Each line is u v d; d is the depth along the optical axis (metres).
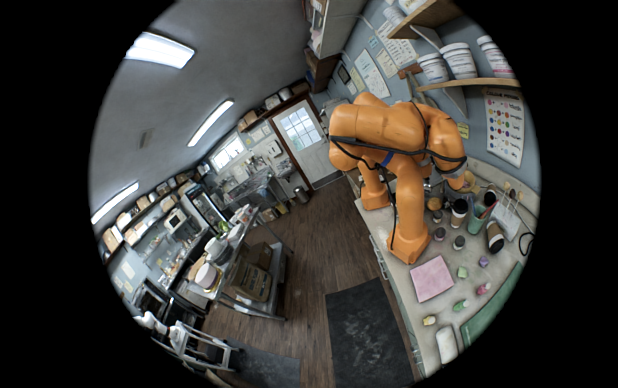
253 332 0.664
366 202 0.619
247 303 0.877
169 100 0.502
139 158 0.523
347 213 1.964
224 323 0.750
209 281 0.509
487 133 0.167
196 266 0.720
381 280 0.862
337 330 0.584
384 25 0.291
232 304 1.101
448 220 0.304
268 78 1.480
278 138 2.743
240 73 0.991
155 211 1.270
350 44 0.701
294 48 1.007
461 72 0.112
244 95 1.560
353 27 0.485
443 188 0.403
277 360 0.322
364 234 1.458
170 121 0.729
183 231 1.847
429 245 0.295
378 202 0.586
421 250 0.294
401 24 0.144
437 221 0.331
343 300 0.854
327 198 2.651
